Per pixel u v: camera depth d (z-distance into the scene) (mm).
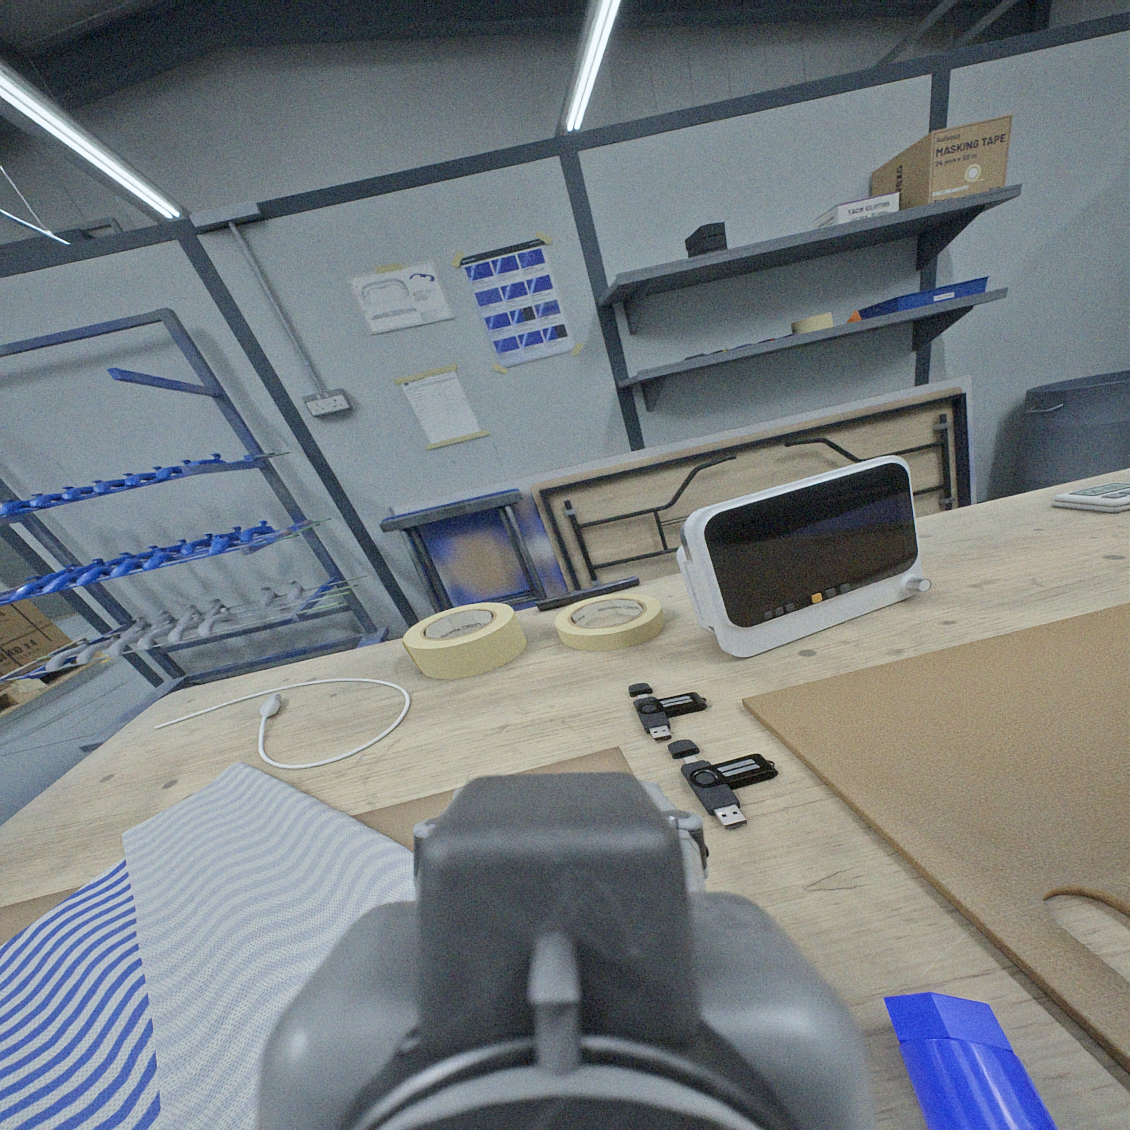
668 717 346
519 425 1902
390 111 3980
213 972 233
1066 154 1691
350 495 1951
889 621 406
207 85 3780
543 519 2014
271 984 221
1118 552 433
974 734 264
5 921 298
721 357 1639
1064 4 3888
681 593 561
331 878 267
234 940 247
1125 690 270
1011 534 519
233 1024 208
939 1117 129
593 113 4142
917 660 336
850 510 384
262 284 1565
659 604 494
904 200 1569
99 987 240
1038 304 1926
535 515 2023
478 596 2121
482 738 373
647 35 3944
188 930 259
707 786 268
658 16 3717
